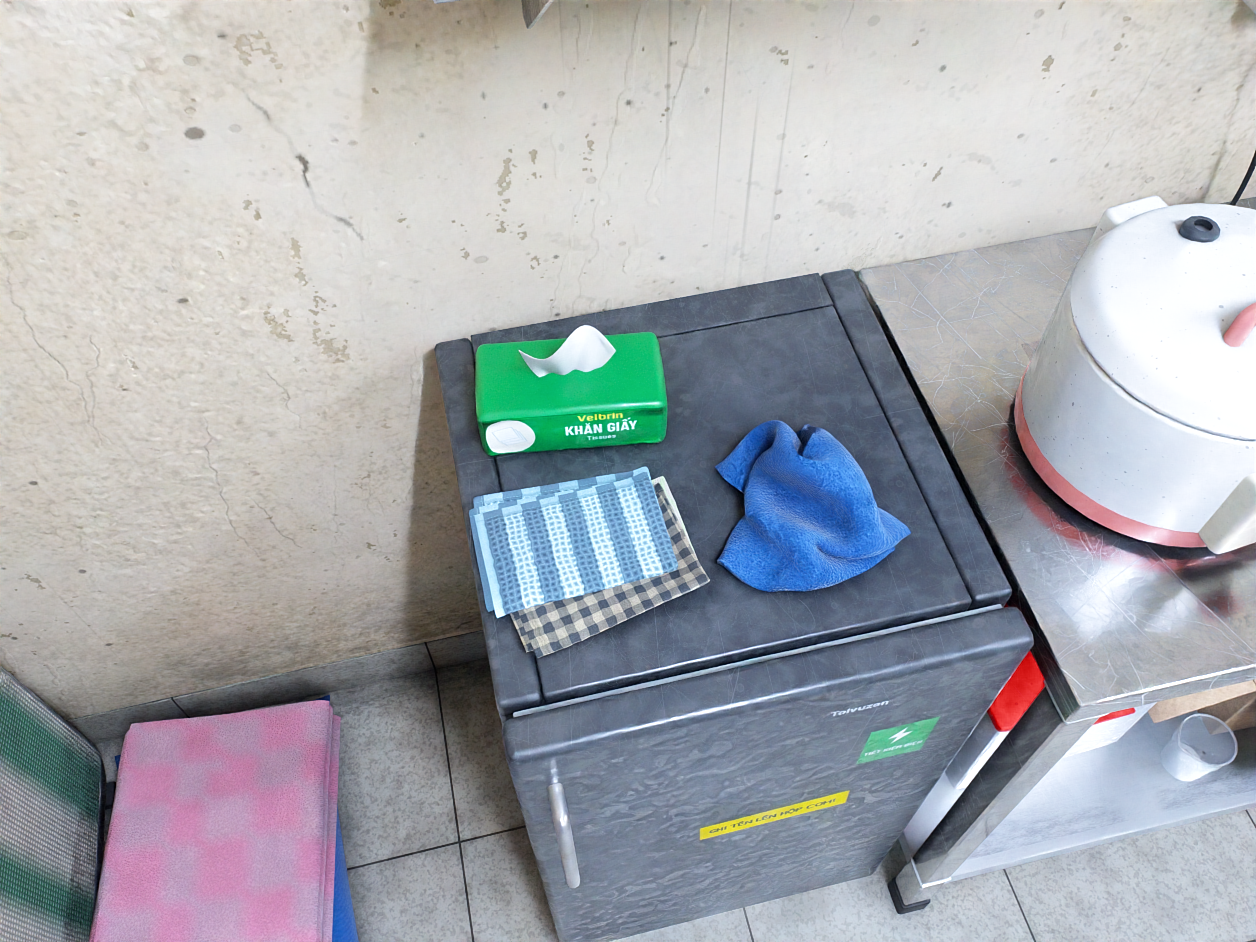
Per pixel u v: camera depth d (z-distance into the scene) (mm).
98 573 1389
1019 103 1100
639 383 1013
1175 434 902
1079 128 1149
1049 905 1602
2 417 1128
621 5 907
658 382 1014
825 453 961
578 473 1035
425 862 1645
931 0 975
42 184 920
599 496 1003
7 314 1022
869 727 1012
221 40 853
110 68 851
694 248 1159
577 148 1016
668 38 943
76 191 932
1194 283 918
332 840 1525
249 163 948
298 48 872
